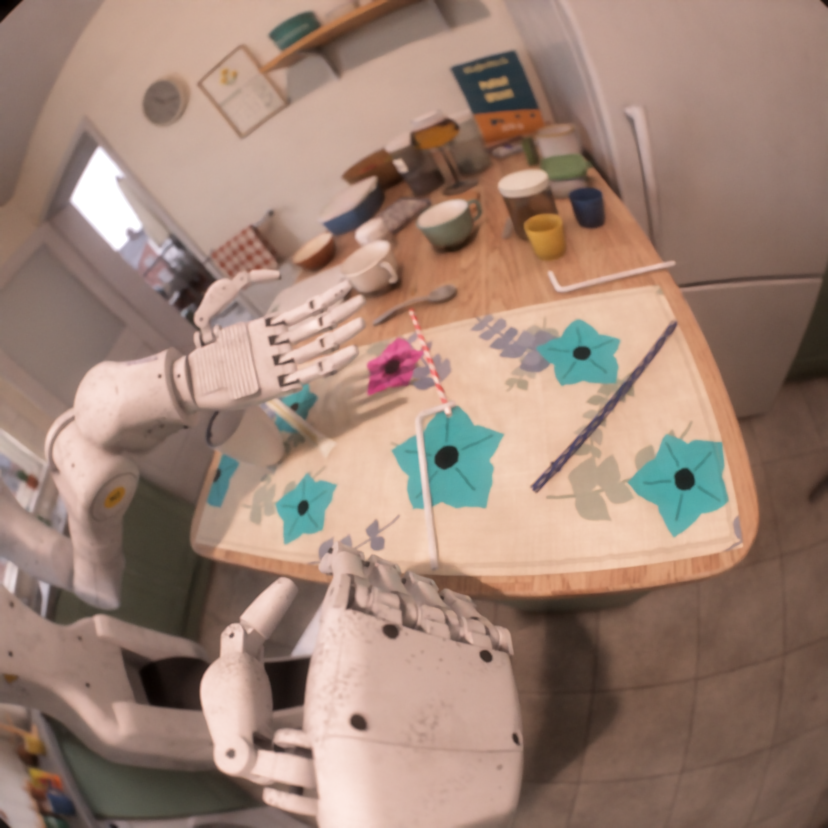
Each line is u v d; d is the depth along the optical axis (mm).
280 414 498
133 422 244
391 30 603
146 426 257
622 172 439
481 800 59
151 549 1344
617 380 305
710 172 372
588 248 417
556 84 533
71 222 1217
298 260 750
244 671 93
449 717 83
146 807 388
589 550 243
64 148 696
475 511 303
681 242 514
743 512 194
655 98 303
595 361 327
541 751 713
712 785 362
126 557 1200
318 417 460
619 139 389
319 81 759
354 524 348
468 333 422
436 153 949
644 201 471
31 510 1041
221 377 285
